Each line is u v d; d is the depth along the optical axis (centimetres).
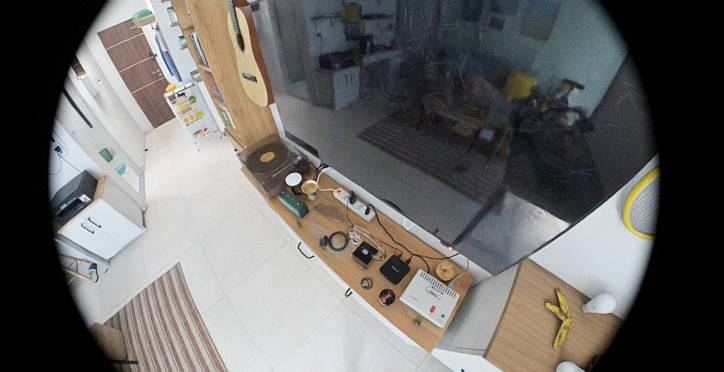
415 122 35.3
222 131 242.2
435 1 20.2
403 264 78.9
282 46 48.8
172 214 161.1
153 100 278.2
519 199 28.0
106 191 111.3
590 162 17.1
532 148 22.5
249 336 96.9
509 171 27.0
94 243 102.3
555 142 19.7
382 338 97.9
